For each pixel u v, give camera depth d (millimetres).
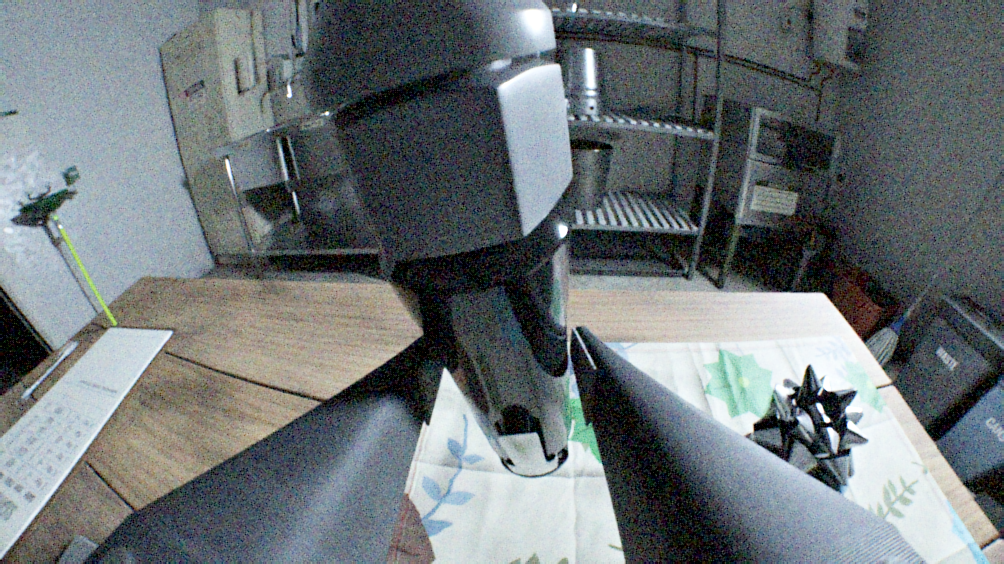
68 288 783
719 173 1517
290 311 311
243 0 1285
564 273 63
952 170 630
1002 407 329
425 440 197
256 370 239
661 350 254
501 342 62
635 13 1375
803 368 215
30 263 571
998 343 362
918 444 119
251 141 1296
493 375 71
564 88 1361
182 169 1592
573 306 308
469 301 54
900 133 896
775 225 1360
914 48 650
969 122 498
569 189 1645
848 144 1340
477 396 80
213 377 225
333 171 1433
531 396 80
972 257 574
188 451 158
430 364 79
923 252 853
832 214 1616
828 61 1065
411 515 153
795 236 1960
